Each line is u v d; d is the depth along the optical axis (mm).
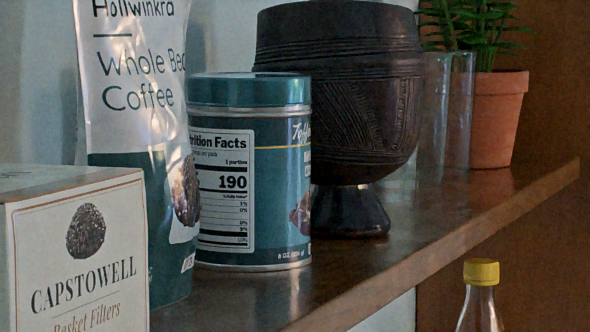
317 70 993
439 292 1684
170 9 813
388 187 1312
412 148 1037
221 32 1139
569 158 1553
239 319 770
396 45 1006
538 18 1614
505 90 1435
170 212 786
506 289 1656
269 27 1019
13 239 565
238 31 1171
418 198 1239
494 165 1457
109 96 762
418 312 1695
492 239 1656
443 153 1460
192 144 918
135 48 778
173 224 790
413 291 1687
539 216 1635
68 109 918
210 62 1121
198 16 1097
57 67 904
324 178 1024
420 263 987
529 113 1627
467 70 1535
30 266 576
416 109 1024
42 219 583
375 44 997
